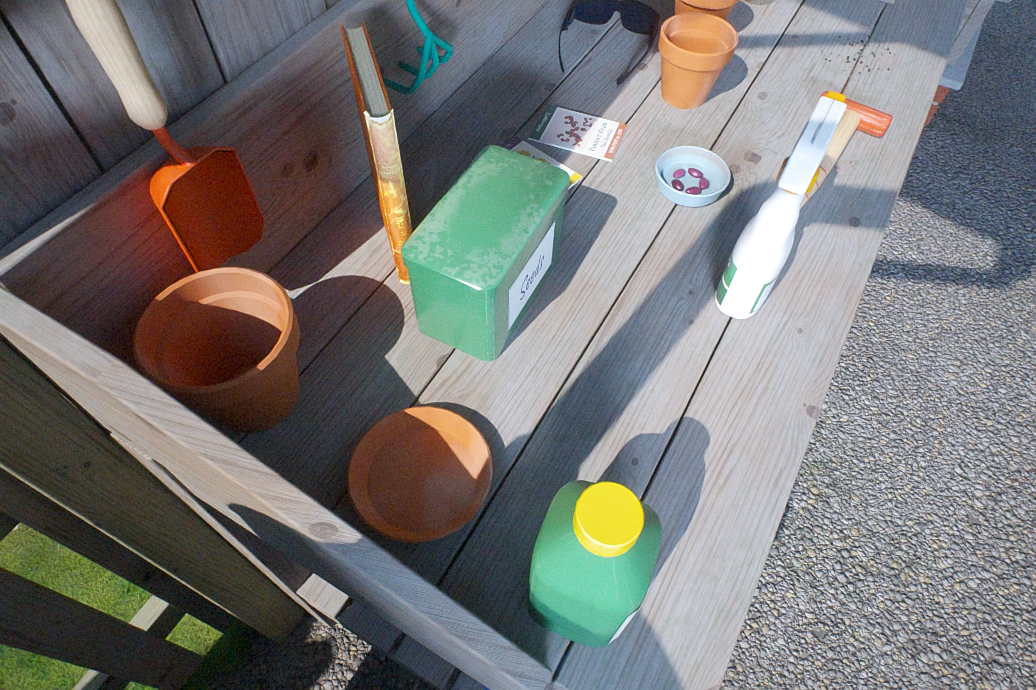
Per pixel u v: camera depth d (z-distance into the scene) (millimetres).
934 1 1087
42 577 1381
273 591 1177
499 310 624
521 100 923
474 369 678
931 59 996
